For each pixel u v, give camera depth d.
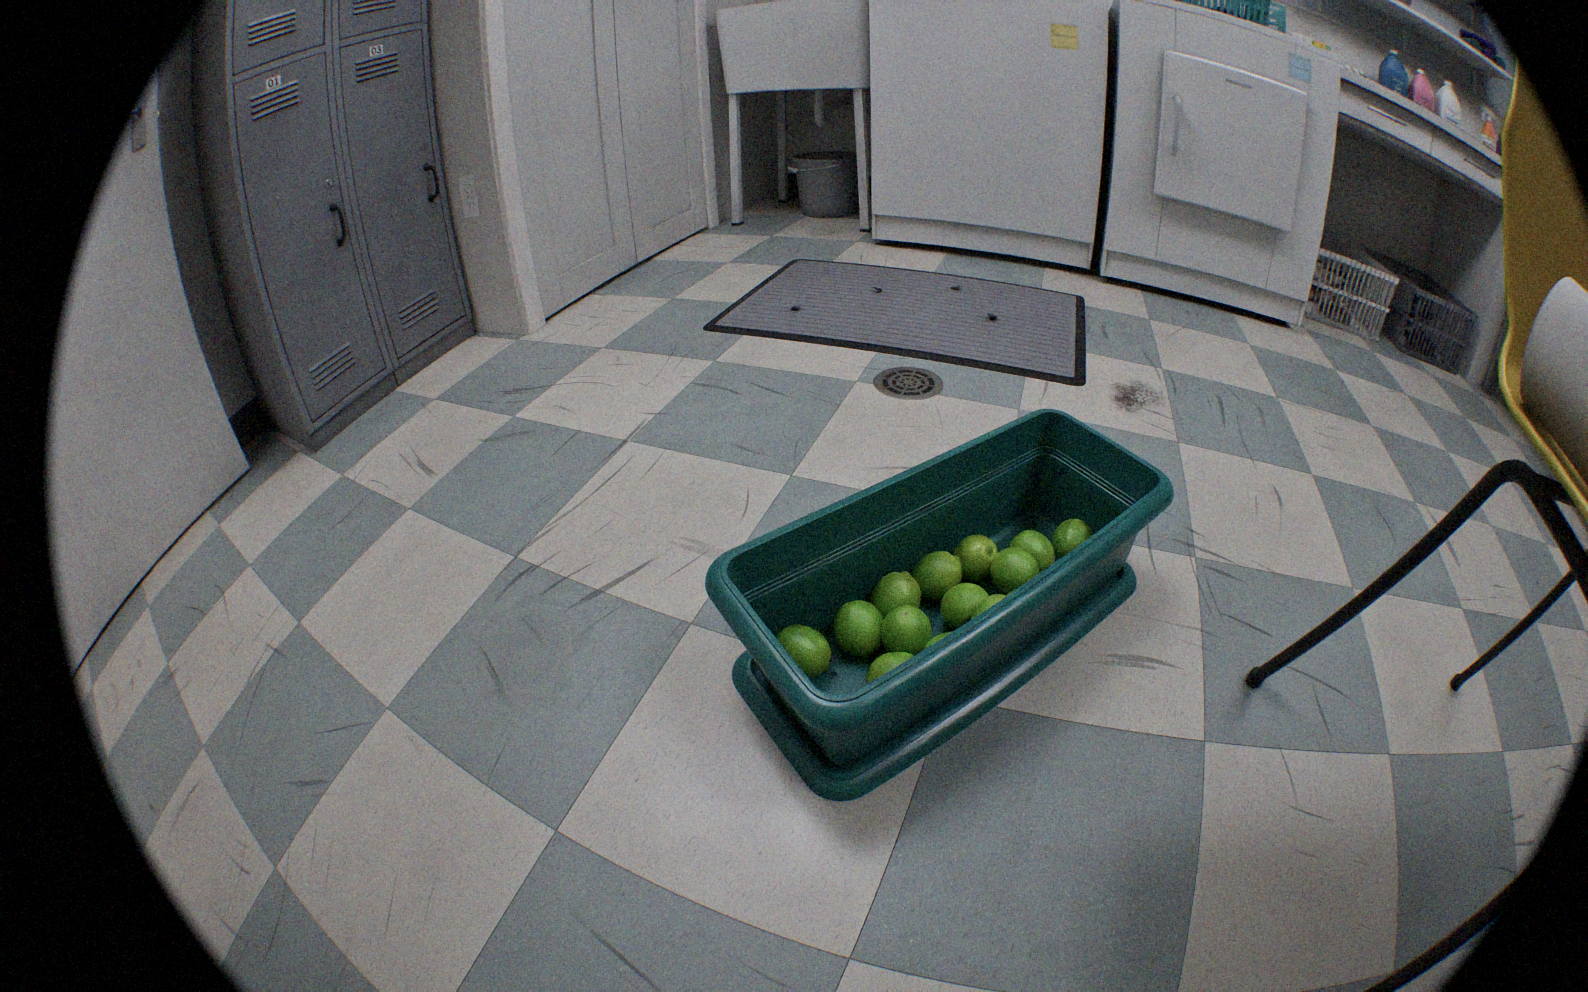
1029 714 0.598
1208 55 1.116
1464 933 0.110
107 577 0.524
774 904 0.441
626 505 0.887
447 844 0.445
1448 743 0.426
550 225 1.419
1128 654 0.649
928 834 0.497
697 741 0.582
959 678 0.567
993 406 1.089
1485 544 0.698
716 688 0.637
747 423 1.057
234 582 0.700
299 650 0.613
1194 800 0.485
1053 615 0.638
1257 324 1.488
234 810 0.374
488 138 1.117
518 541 0.823
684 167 1.917
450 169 1.202
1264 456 0.957
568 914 0.411
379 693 0.584
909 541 0.707
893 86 1.540
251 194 0.683
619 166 1.595
